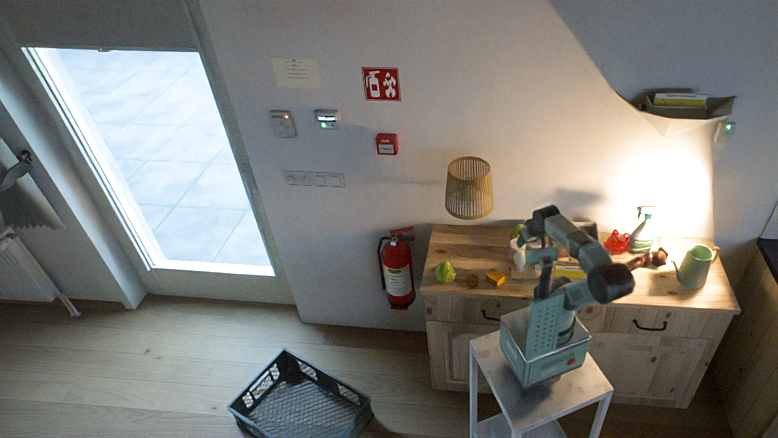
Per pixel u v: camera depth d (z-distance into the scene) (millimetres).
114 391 2803
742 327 2509
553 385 1899
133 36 2187
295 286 2941
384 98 2129
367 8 1905
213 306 3258
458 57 1988
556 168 2260
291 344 3024
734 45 1850
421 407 2700
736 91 1956
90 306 3254
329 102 2170
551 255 1489
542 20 1867
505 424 2360
